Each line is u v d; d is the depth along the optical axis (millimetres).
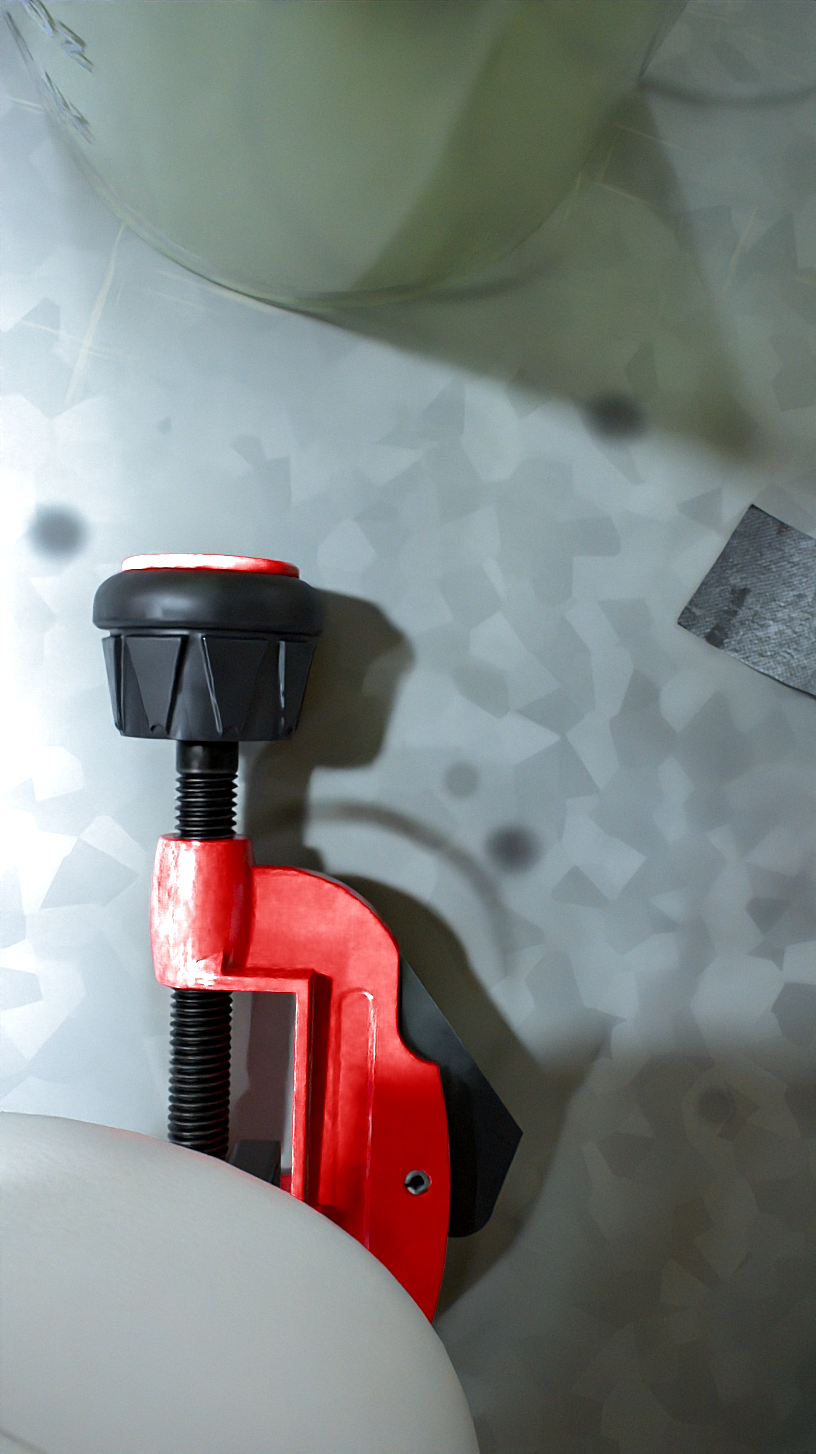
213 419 222
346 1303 82
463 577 226
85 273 220
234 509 222
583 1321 224
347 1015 202
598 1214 225
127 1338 68
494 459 227
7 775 217
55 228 220
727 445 231
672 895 228
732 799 229
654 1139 226
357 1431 72
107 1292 72
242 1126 219
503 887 225
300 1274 82
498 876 225
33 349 219
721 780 229
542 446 228
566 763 227
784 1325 228
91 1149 87
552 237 229
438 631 225
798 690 231
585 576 228
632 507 229
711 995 228
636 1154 226
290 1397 70
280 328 223
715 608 228
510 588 226
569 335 229
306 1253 85
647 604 229
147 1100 218
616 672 228
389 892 223
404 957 223
